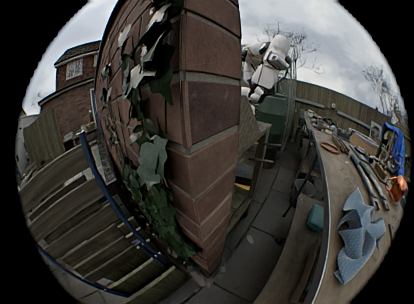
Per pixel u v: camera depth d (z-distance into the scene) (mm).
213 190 204
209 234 264
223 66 128
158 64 77
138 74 86
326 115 2926
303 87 3090
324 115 2979
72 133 2568
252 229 972
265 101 1389
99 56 389
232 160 226
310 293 55
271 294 300
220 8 77
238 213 834
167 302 386
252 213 1129
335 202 178
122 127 292
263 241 851
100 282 307
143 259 493
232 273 634
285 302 227
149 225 978
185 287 524
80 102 2574
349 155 372
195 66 98
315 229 562
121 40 103
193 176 149
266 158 1731
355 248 55
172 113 121
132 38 109
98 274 158
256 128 476
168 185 195
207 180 178
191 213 197
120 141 391
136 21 95
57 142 1433
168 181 206
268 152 1686
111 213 261
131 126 237
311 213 656
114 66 211
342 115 2433
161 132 135
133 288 315
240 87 175
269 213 1106
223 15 87
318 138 544
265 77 419
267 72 406
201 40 88
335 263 71
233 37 123
